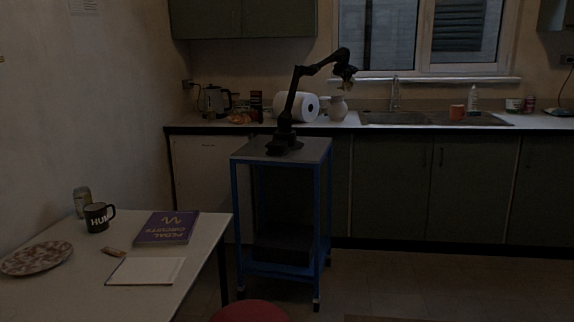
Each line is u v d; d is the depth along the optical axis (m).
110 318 0.967
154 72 2.338
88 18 1.707
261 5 2.423
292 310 2.047
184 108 2.812
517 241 2.403
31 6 1.389
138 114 2.156
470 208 2.380
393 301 2.099
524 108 2.583
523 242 2.400
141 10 2.171
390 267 2.414
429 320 1.944
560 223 2.332
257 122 2.498
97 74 1.780
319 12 2.699
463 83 2.712
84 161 1.698
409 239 2.497
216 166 2.511
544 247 2.453
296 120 2.490
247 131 2.379
